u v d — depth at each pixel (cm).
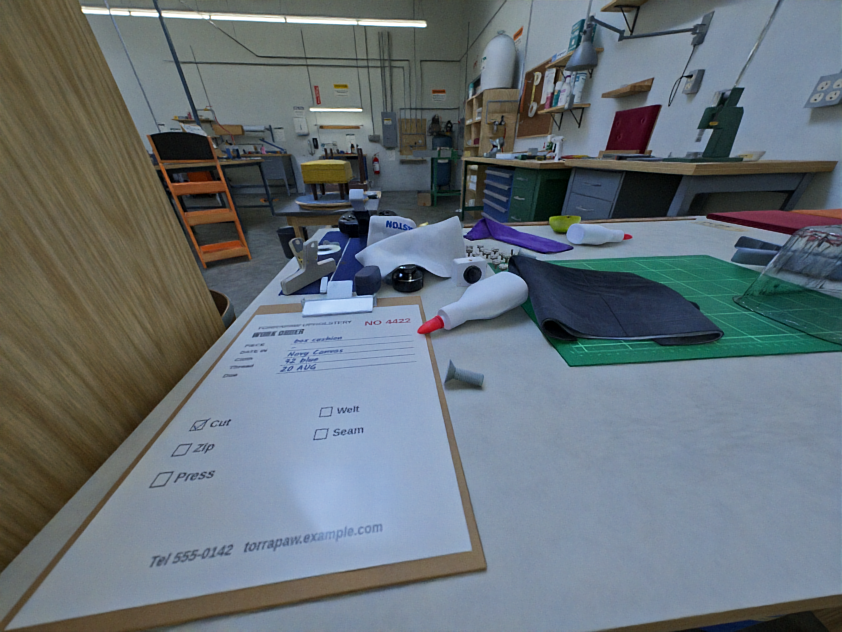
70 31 22.3
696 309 32.6
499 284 35.3
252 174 727.6
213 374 27.0
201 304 34.7
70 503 17.6
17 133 18.8
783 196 129.4
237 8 580.1
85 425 21.6
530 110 330.7
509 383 26.2
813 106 116.1
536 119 333.7
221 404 23.8
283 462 19.3
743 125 142.4
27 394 18.4
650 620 13.1
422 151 502.4
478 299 33.8
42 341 19.3
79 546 15.4
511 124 386.7
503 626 12.9
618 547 15.4
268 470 18.9
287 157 692.4
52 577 14.3
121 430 24.2
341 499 17.2
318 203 213.8
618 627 12.9
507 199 262.3
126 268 25.5
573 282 40.2
